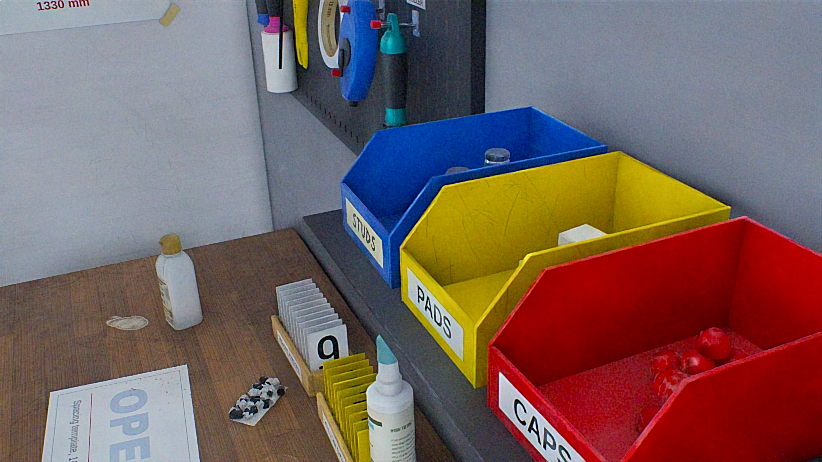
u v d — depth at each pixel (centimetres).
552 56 65.8
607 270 41.7
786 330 43.5
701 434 33.3
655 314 44.6
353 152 116.7
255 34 169.7
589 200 54.9
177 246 129.0
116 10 161.3
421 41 85.9
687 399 31.9
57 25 158.1
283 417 113.0
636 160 52.8
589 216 55.5
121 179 175.4
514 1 69.6
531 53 68.8
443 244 51.4
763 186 47.6
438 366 45.5
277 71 133.5
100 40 162.5
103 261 181.2
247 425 111.6
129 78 167.6
